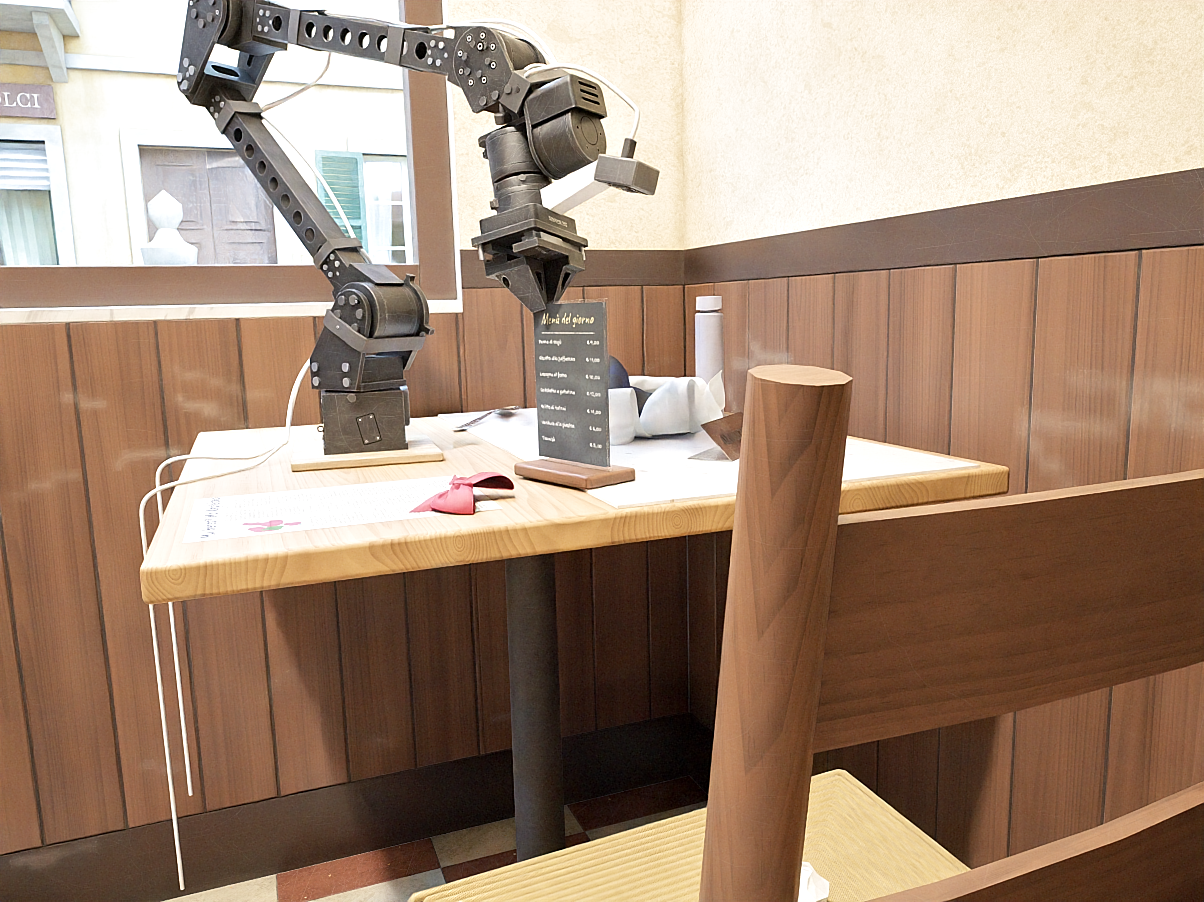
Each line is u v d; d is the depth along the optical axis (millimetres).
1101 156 800
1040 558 287
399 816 1520
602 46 1469
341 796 1477
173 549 624
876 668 271
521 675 1079
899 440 1084
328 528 674
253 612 1386
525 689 1080
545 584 1066
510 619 1078
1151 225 761
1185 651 322
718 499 743
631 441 1058
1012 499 286
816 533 241
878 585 267
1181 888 380
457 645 1518
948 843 1061
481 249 812
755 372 241
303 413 1372
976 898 326
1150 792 806
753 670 252
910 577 270
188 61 1014
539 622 1068
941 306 1000
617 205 1516
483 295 1452
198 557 601
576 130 784
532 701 1081
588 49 1461
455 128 1399
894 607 270
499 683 1556
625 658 1642
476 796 1568
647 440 1063
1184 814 373
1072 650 299
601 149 816
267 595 1390
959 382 984
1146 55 753
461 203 1419
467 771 1555
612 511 708
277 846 1449
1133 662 312
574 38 1450
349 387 957
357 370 947
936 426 1023
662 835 751
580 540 697
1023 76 871
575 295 1511
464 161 1411
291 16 953
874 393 1121
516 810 1121
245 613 1382
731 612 257
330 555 627
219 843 1414
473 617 1523
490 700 1554
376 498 778
